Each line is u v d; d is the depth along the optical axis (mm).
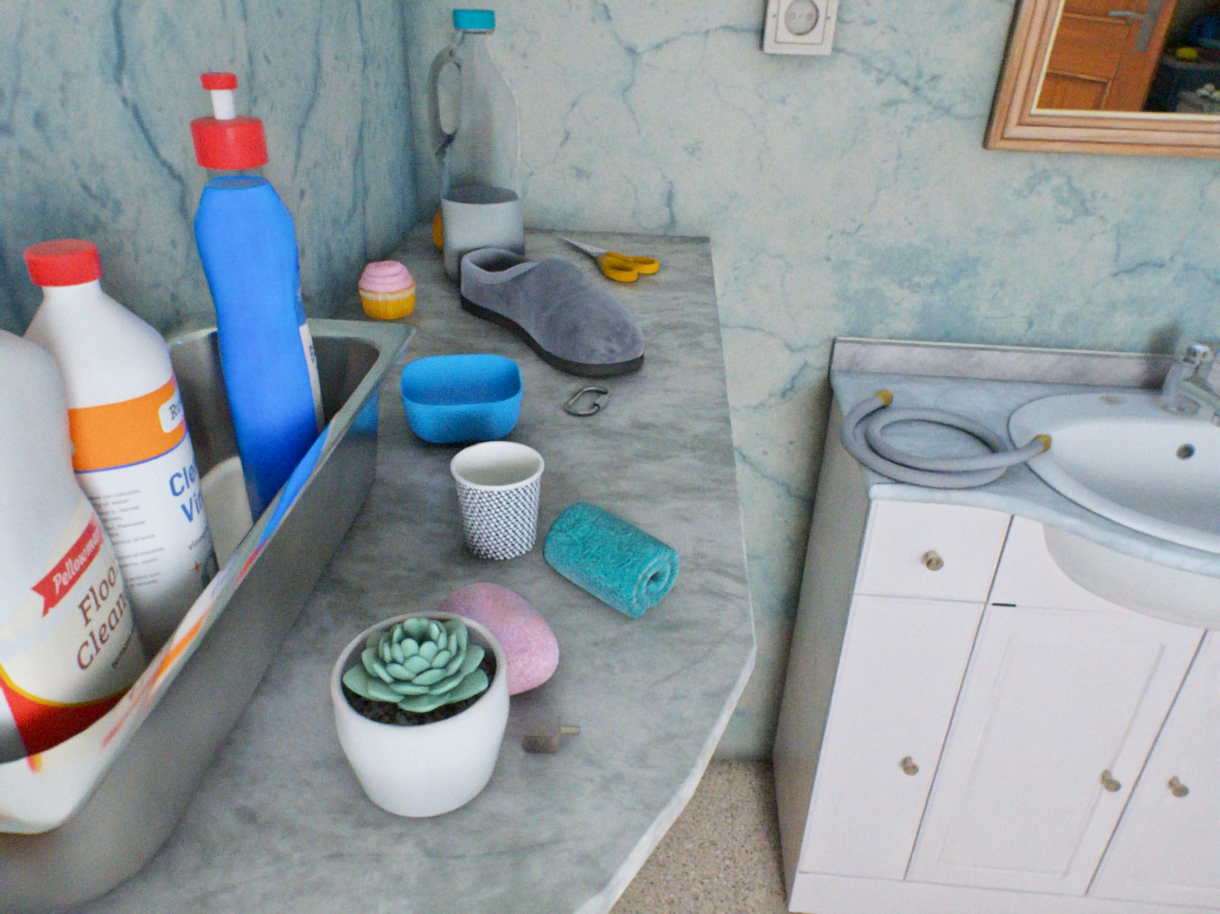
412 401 778
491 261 1033
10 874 357
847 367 1356
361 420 612
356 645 442
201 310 710
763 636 1649
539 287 904
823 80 1182
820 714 1338
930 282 1303
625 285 1105
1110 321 1313
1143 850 1374
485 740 418
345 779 452
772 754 1795
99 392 387
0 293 496
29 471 331
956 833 1383
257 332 536
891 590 1166
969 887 1446
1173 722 1242
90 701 372
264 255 516
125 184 603
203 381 669
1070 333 1326
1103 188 1224
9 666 334
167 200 653
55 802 305
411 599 575
